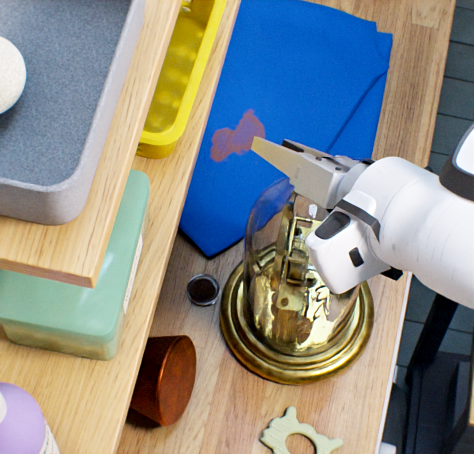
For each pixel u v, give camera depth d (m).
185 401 1.490
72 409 1.147
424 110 1.694
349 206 1.063
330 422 1.497
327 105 1.673
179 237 1.603
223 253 1.594
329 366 1.505
